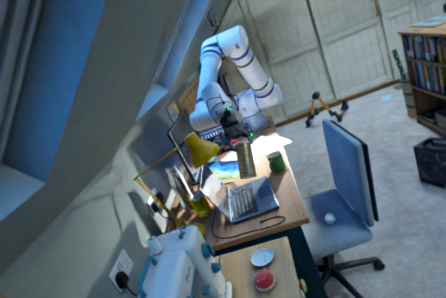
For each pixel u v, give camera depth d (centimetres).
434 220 188.3
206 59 177.7
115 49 73.6
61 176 80.0
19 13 54.4
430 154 208.7
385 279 166.3
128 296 114.0
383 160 266.5
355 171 132.5
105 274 106.4
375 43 394.4
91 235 106.5
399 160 257.3
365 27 387.3
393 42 390.4
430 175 213.3
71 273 92.5
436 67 239.8
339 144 141.8
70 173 86.4
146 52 104.0
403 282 160.8
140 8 76.9
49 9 57.3
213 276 92.1
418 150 212.3
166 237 93.5
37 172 70.8
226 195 153.4
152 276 79.1
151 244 85.8
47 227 89.9
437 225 184.2
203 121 152.1
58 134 66.9
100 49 64.9
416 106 292.4
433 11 374.7
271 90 217.3
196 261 86.1
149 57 111.8
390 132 304.6
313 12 384.2
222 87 442.2
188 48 211.7
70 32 58.6
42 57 60.7
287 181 151.5
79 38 59.0
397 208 209.5
